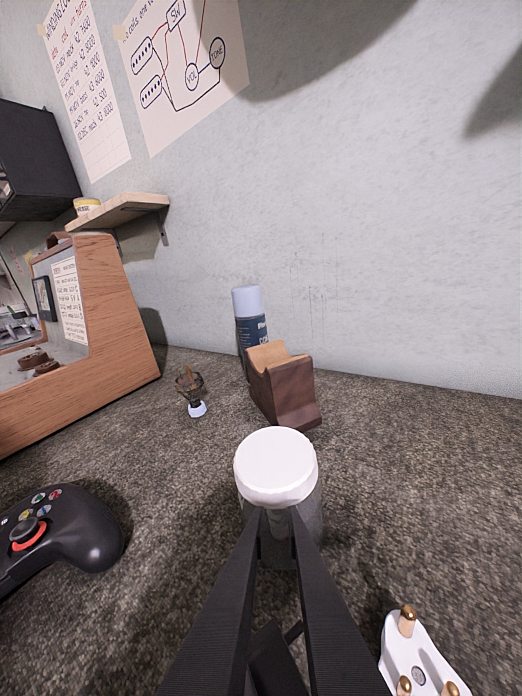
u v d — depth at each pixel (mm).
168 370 540
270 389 277
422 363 347
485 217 254
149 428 352
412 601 148
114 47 422
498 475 212
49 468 304
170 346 701
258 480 149
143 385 488
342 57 265
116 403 435
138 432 347
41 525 187
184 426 345
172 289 606
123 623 157
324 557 176
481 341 298
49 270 481
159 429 347
